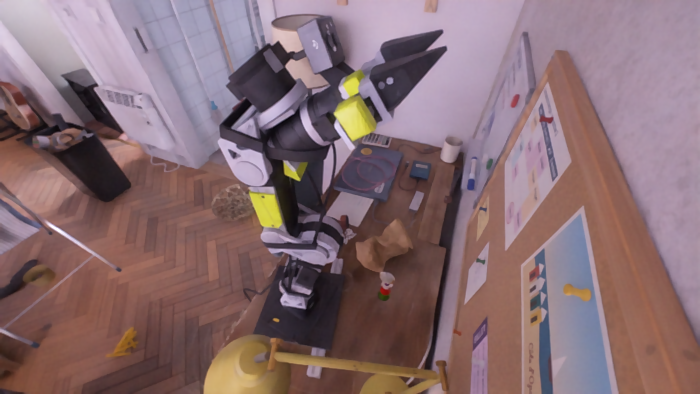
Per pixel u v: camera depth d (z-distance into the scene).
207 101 2.290
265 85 0.268
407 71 0.217
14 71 2.435
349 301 0.774
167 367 1.309
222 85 2.390
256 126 0.289
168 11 1.809
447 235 1.146
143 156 2.486
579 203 0.221
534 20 0.671
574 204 0.227
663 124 0.176
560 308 0.204
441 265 0.852
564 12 0.451
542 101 0.385
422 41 0.261
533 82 0.494
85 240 1.835
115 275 1.652
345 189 1.067
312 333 0.680
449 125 1.221
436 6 0.937
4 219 1.053
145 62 1.726
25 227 1.113
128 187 2.171
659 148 0.174
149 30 1.734
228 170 2.332
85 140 1.800
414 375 0.351
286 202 0.427
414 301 0.772
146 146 2.316
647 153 0.182
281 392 0.412
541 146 0.338
